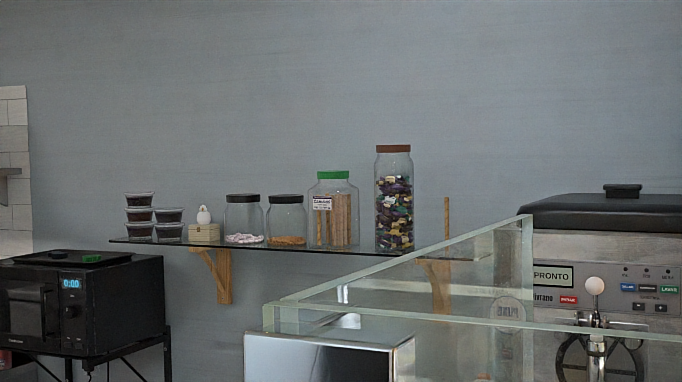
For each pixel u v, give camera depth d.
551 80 2.255
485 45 2.331
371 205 2.522
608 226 1.713
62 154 3.074
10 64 3.161
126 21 2.898
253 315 2.742
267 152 2.676
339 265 2.585
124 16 2.900
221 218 2.774
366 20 2.489
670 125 2.129
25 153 3.154
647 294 1.608
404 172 2.466
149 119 2.882
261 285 2.720
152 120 2.876
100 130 2.984
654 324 1.610
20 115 3.153
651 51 2.137
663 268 1.592
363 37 2.497
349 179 2.550
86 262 2.613
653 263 1.603
